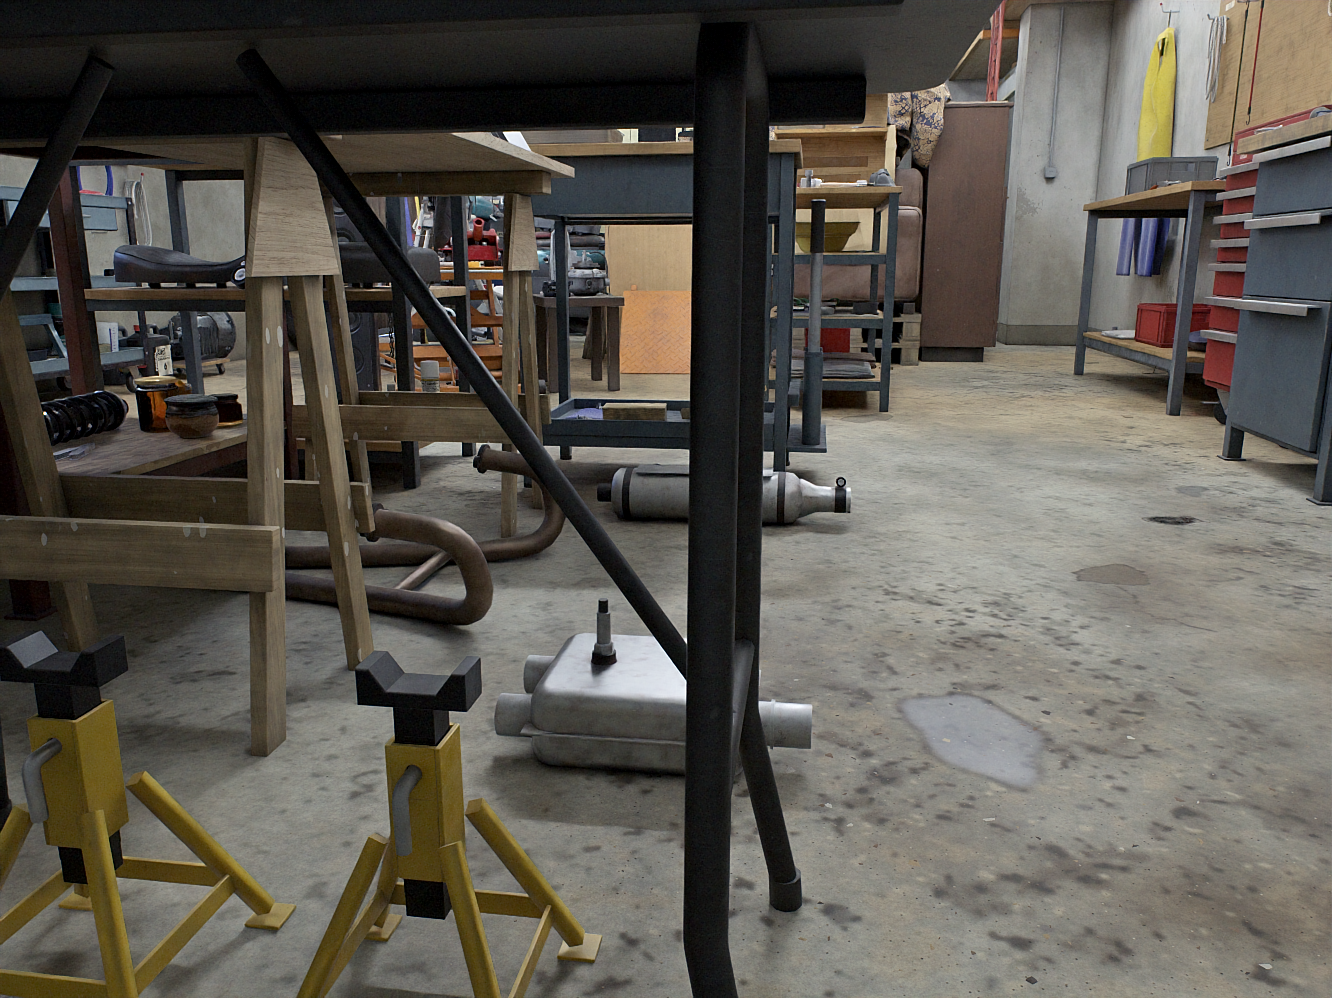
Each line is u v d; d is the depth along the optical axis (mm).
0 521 1181
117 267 2647
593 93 753
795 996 789
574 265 4495
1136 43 5993
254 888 866
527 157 1864
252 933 864
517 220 2051
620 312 5543
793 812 1053
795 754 1177
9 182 4269
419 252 2657
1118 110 6311
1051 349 6696
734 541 506
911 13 541
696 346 488
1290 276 2537
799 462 2905
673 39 603
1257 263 2729
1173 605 1688
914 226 5454
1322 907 897
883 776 1127
